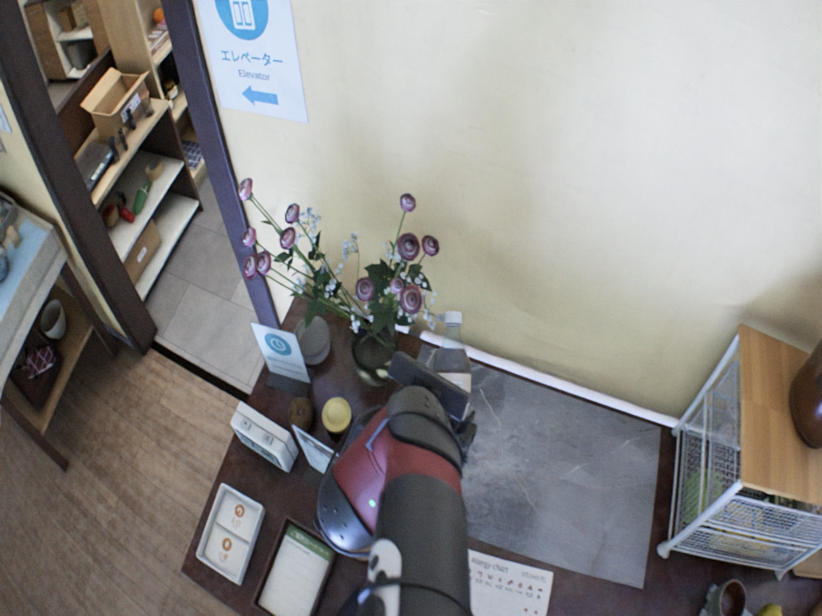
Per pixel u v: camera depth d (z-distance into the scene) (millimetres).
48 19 3227
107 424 2045
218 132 914
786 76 449
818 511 610
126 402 2110
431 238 764
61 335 1977
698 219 655
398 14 641
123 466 1943
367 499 509
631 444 953
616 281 807
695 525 712
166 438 2027
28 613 1486
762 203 580
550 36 581
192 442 2023
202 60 805
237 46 768
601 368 974
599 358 956
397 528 378
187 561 842
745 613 732
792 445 586
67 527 1755
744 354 674
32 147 1316
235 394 2145
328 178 912
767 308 689
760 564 760
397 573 347
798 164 510
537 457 953
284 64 764
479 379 1043
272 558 845
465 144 750
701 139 573
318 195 954
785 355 667
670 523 836
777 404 624
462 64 659
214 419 2083
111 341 2182
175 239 2524
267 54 761
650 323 836
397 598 332
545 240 814
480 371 1052
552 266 846
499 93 668
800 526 615
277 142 896
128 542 1764
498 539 874
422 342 1092
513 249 856
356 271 1071
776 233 596
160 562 1737
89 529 1768
